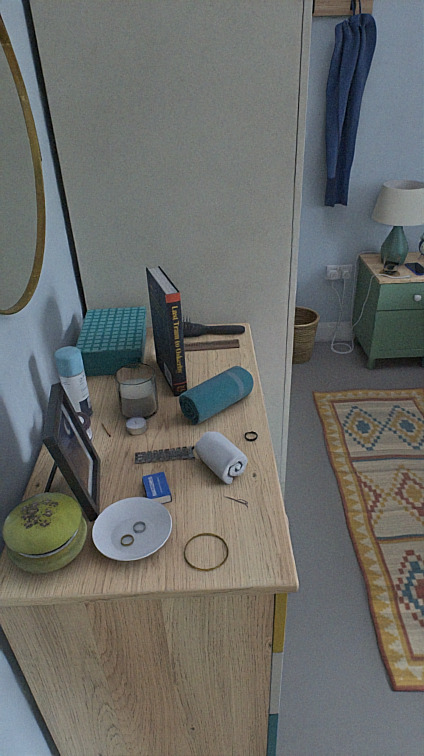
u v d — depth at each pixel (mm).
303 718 1419
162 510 799
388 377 2821
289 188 1226
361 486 2135
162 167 1191
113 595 705
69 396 990
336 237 2829
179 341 1019
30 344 982
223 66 1085
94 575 727
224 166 1194
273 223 1270
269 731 974
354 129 2473
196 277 1341
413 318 2679
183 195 1227
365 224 2795
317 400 2650
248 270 1335
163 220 1257
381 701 1449
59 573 731
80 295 1387
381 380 2798
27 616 745
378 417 2520
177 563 739
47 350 1083
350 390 2706
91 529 796
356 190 2695
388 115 2505
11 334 889
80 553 759
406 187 2633
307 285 2979
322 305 3052
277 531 781
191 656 818
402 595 1714
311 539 1925
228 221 1264
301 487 2150
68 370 957
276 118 1142
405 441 2365
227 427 996
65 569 737
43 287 1075
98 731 948
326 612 1679
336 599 1716
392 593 1720
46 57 1066
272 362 1492
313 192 2693
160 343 1108
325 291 3003
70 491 866
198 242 1290
